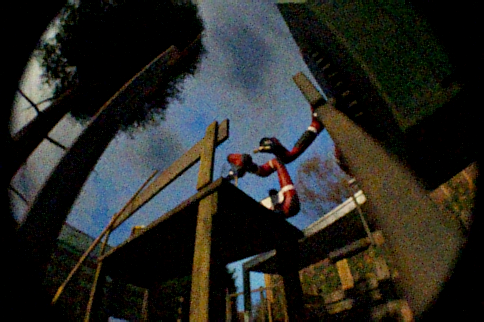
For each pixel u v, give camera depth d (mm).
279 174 1521
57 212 140
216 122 951
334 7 209
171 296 3586
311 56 362
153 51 3537
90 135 209
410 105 188
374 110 270
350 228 1013
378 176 97
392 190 81
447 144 211
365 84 238
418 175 255
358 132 157
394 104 198
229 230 843
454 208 1712
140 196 1248
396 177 86
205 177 699
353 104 312
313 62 374
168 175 1060
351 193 470
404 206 69
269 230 774
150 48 3358
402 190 76
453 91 157
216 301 430
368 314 1200
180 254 1035
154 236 880
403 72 186
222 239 574
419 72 176
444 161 236
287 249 813
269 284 3064
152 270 1279
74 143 186
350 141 154
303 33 381
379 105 233
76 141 189
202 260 504
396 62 188
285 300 721
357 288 1991
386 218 72
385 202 79
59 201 146
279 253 880
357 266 2314
